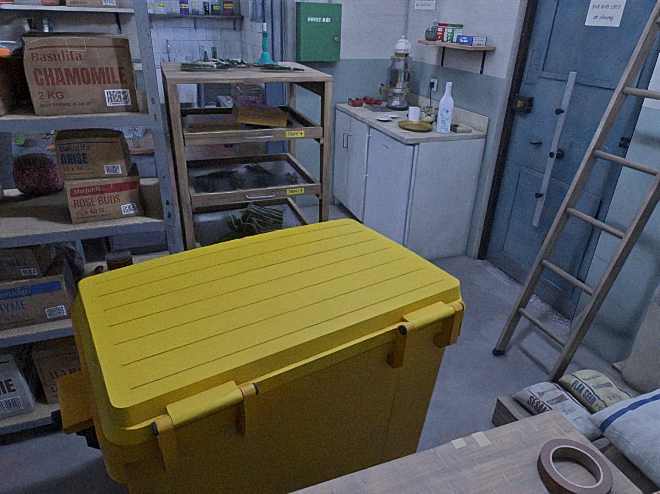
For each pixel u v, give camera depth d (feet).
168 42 19.324
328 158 5.770
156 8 18.249
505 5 8.971
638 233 6.016
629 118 7.254
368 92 12.850
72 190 5.054
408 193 10.051
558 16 8.221
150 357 3.009
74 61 4.514
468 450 2.732
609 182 7.726
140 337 3.187
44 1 9.007
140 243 10.613
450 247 11.027
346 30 11.908
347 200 12.797
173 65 5.808
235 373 2.959
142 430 2.676
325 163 5.786
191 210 5.444
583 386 6.293
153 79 4.706
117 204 5.306
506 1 8.933
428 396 4.527
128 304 3.552
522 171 9.540
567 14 8.043
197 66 5.353
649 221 6.856
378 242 4.649
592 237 8.180
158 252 10.883
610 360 7.809
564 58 8.220
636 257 7.124
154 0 18.515
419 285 3.903
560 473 2.612
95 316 3.407
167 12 18.848
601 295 6.329
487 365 7.699
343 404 3.781
